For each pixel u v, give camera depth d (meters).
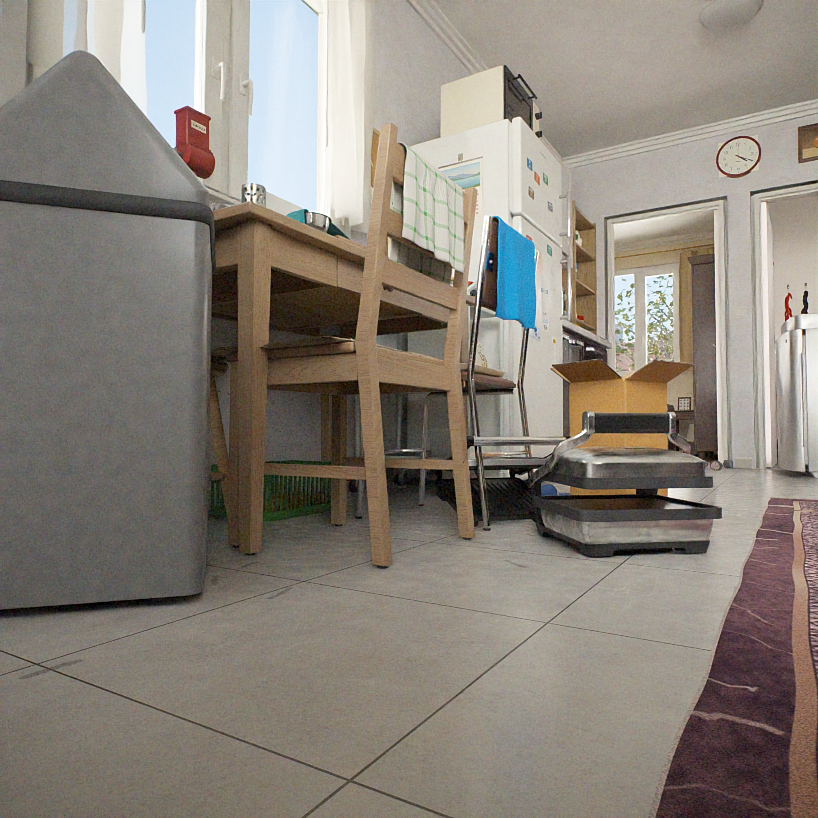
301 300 1.760
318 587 1.043
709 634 0.807
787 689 0.621
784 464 3.791
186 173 0.958
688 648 0.754
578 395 1.904
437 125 3.463
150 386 0.928
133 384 0.921
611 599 0.973
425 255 1.429
